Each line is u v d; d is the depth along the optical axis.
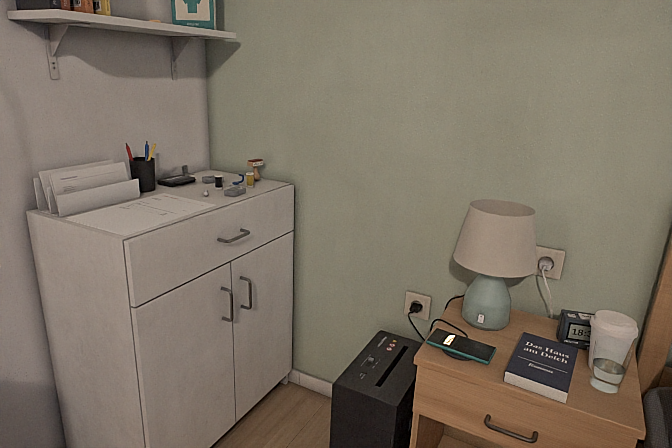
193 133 1.643
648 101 1.059
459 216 1.339
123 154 1.408
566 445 0.942
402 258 1.461
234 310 1.392
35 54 1.138
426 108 1.305
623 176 1.119
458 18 1.206
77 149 1.277
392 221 1.445
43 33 1.146
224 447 1.495
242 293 1.412
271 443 1.519
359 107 1.401
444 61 1.249
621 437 0.886
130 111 1.402
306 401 1.717
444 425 1.490
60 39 1.137
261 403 1.697
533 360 1.012
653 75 1.042
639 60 1.047
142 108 1.438
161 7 1.432
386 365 1.350
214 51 1.605
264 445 1.510
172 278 1.144
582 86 1.113
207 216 1.214
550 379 0.951
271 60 1.505
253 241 1.414
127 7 1.331
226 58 1.588
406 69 1.304
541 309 1.294
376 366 1.343
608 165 1.129
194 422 1.321
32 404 1.296
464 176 1.302
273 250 1.521
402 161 1.379
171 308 1.159
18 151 1.144
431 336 1.104
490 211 1.216
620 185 1.127
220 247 1.283
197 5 1.413
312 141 1.509
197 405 1.319
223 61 1.597
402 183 1.397
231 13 1.533
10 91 1.104
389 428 1.215
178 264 1.153
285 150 1.569
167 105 1.520
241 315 1.429
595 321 1.003
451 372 1.017
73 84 1.234
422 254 1.425
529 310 1.311
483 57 1.201
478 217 1.095
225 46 1.578
